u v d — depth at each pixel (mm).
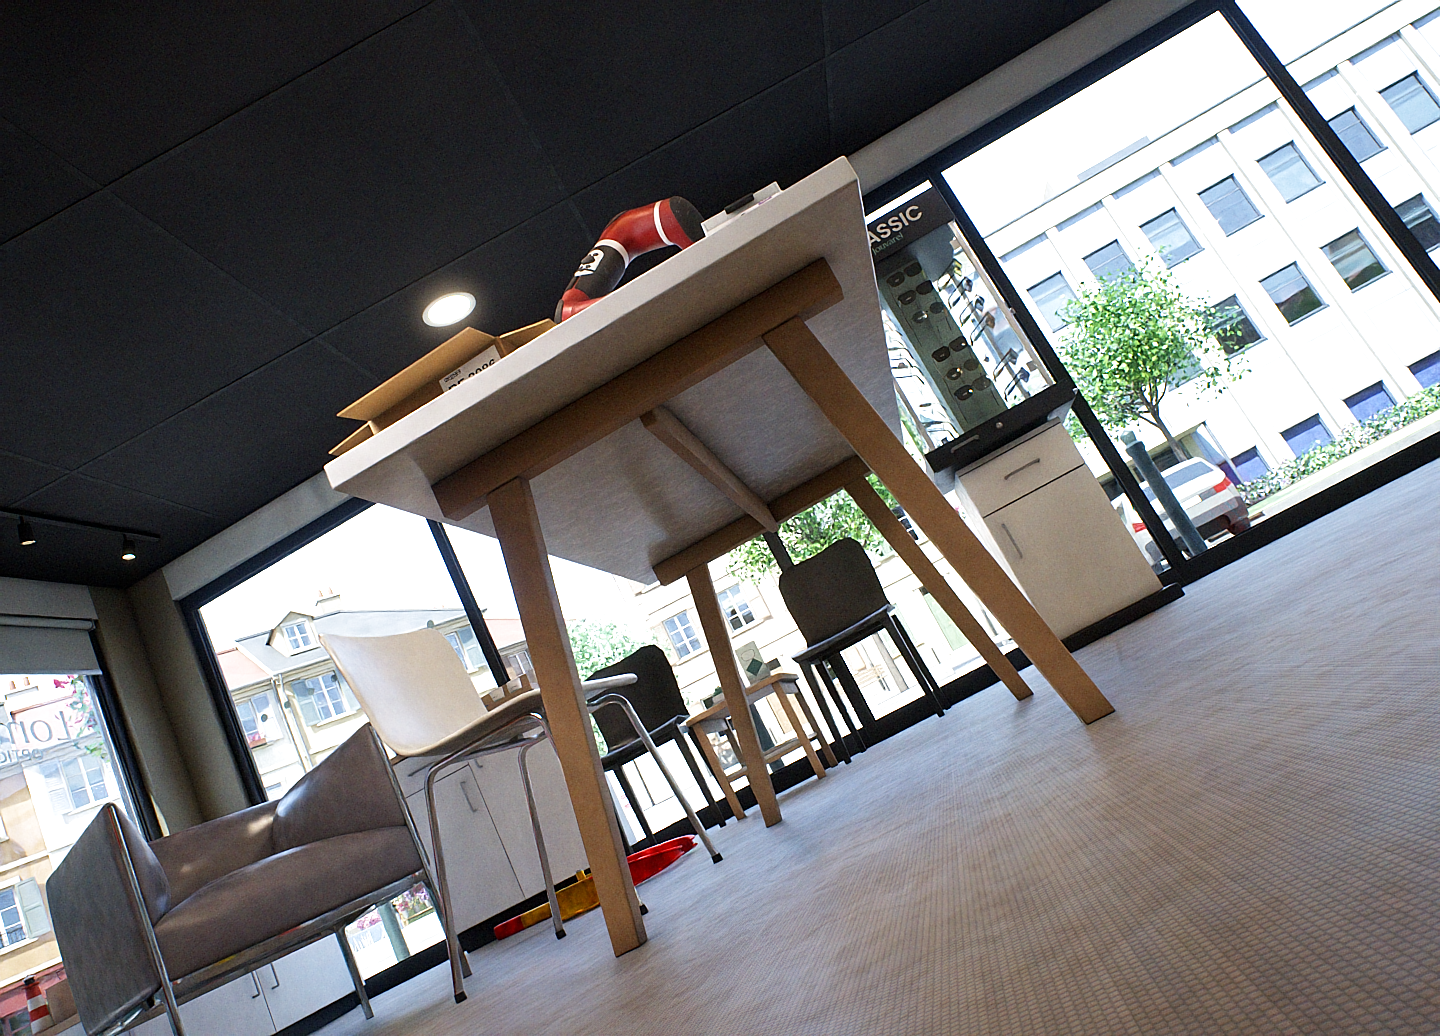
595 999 1037
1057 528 3572
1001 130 4693
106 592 5249
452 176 3633
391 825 2672
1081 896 521
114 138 2829
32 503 4263
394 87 3132
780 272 1370
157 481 4566
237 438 4554
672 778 2161
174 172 3033
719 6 3476
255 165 3156
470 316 4542
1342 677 733
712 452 1954
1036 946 477
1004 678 2353
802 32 3811
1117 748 935
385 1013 2818
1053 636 1246
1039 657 1246
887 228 3826
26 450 3918
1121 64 4625
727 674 2505
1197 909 417
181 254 3354
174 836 2846
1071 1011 379
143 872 2232
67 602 4969
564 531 1972
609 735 4449
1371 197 4276
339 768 2730
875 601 4257
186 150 2980
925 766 1853
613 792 4494
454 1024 1520
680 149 4131
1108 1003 369
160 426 4184
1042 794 894
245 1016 3911
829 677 4213
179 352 3812
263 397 4352
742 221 1259
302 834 2768
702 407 1704
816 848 1406
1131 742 928
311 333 4091
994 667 2362
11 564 4628
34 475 4090
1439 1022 255
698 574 2560
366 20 2862
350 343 4291
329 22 2812
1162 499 6238
